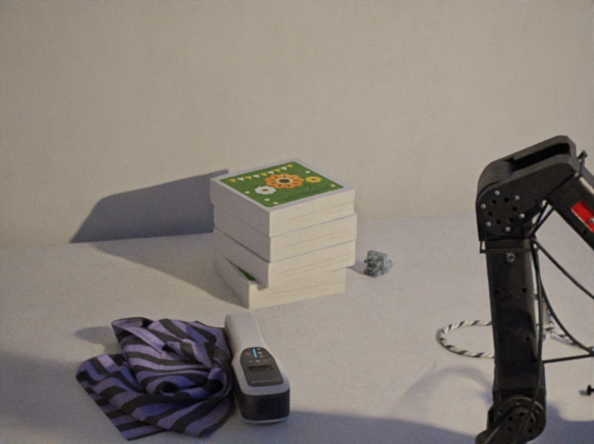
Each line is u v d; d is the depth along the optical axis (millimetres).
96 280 2329
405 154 2577
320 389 2024
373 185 2585
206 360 2049
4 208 2448
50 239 2487
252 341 2021
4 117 2389
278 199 2224
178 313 2228
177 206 2517
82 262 2389
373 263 2342
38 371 2061
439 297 2284
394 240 2478
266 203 2210
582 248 2453
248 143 2503
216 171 2509
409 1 2472
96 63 2390
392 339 2158
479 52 2536
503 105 2584
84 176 2459
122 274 2350
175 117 2456
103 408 1969
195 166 2497
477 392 2018
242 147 2503
